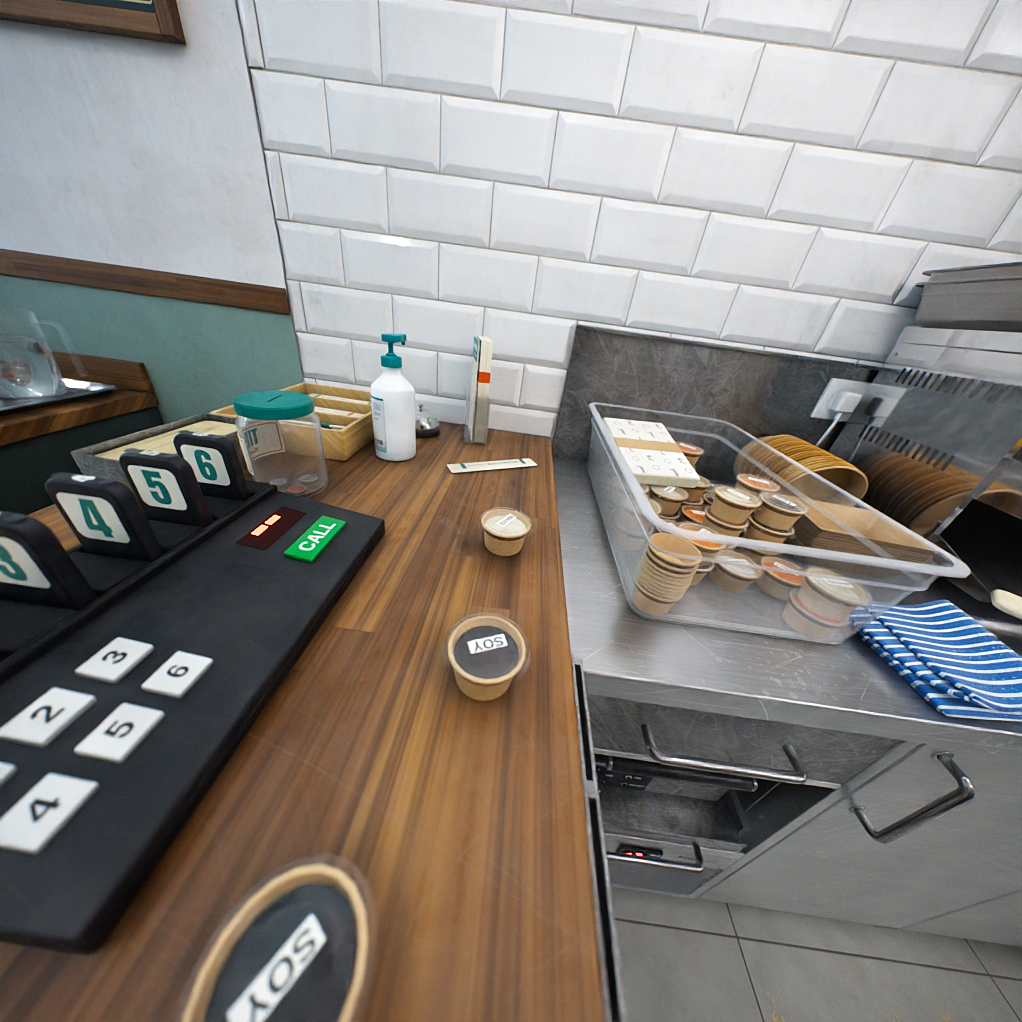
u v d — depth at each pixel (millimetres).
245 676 238
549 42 532
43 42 575
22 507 668
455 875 185
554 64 543
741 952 789
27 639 217
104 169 653
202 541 321
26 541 213
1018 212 588
